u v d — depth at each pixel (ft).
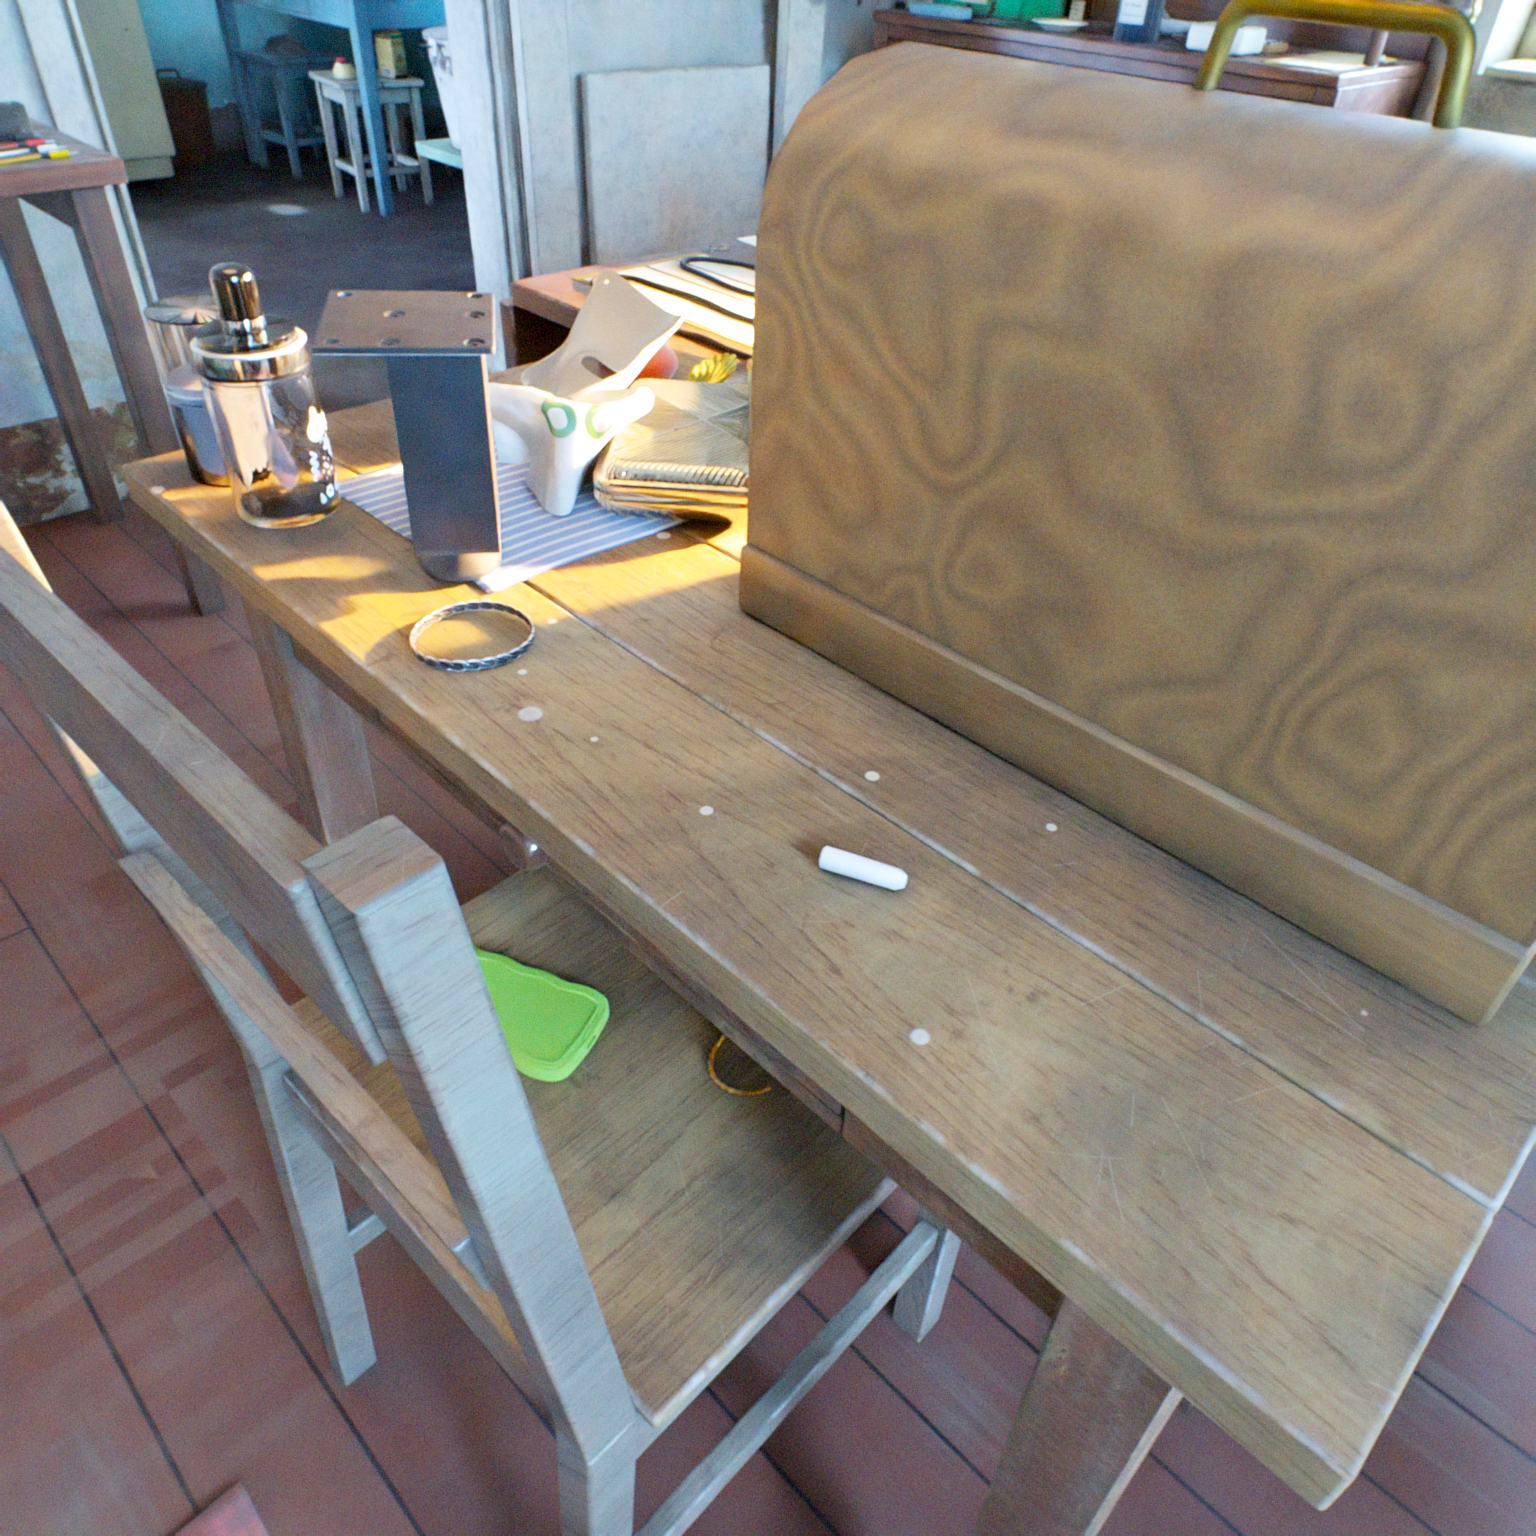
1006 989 1.511
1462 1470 3.344
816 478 1.965
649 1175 2.378
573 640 2.142
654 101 8.916
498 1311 2.179
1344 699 1.446
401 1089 2.517
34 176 5.110
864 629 2.012
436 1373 3.430
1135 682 1.664
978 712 1.895
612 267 4.260
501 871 5.149
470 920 2.927
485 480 2.150
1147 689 1.654
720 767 1.858
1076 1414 1.605
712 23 9.416
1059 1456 1.688
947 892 1.652
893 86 1.728
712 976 1.566
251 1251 3.702
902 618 1.955
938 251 1.616
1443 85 1.369
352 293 2.142
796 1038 1.468
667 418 2.659
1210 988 1.528
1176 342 1.417
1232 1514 3.225
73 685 1.299
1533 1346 3.644
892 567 1.922
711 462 2.470
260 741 5.817
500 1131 1.262
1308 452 1.351
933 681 1.941
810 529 2.029
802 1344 3.547
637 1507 3.173
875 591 1.976
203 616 6.731
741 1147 2.441
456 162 9.717
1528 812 1.341
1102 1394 1.536
